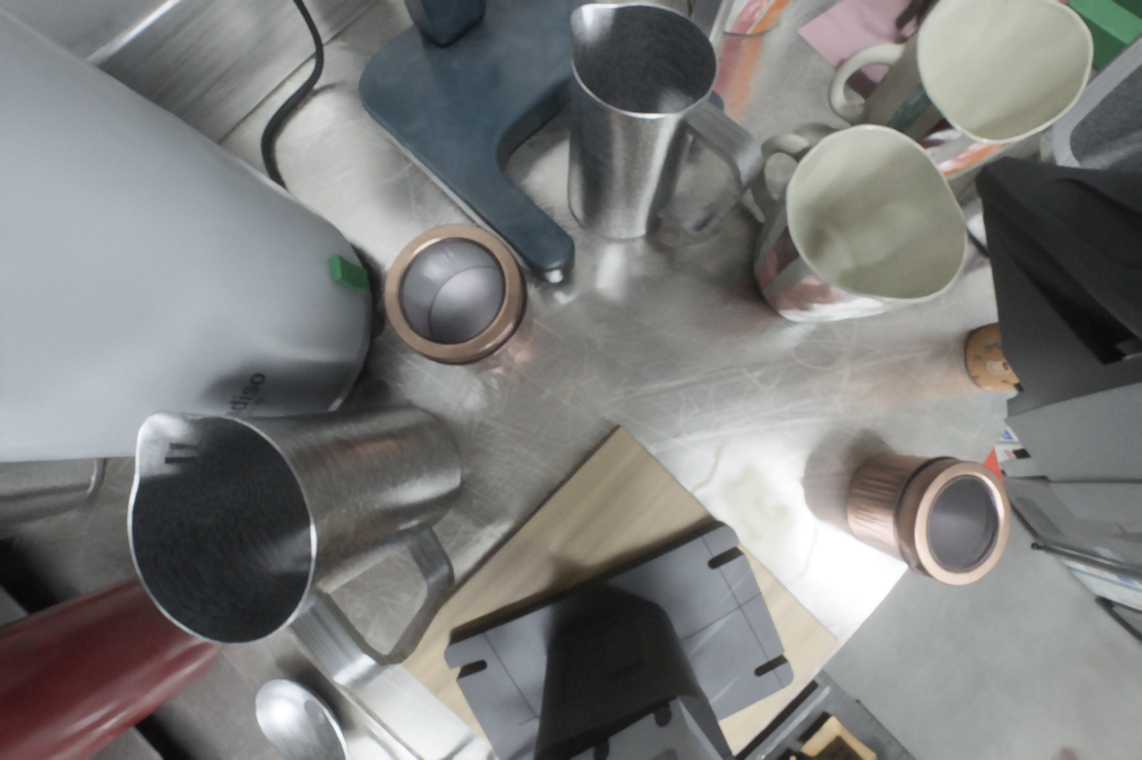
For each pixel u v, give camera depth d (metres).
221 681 0.185
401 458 0.140
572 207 0.200
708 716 0.109
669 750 0.091
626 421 0.200
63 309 0.068
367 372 0.200
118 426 0.091
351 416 0.136
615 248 0.206
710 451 0.200
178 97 0.176
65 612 0.136
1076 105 0.149
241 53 0.183
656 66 0.147
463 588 0.183
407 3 0.165
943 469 0.151
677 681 0.116
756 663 0.173
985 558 0.149
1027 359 0.065
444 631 0.181
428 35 0.180
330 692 0.187
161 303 0.086
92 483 0.185
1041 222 0.055
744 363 0.203
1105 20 0.212
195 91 0.179
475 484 0.197
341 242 0.175
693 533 0.184
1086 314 0.054
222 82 0.186
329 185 0.207
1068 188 0.054
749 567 0.176
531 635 0.172
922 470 0.160
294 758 0.172
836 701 0.893
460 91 0.183
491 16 0.187
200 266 0.095
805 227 0.203
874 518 0.176
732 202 0.143
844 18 0.221
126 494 0.192
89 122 0.072
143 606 0.152
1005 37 0.160
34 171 0.063
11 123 0.062
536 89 0.183
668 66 0.144
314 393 0.161
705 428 0.200
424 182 0.208
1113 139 0.194
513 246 0.178
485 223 0.181
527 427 0.199
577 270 0.205
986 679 1.053
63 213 0.066
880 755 0.883
